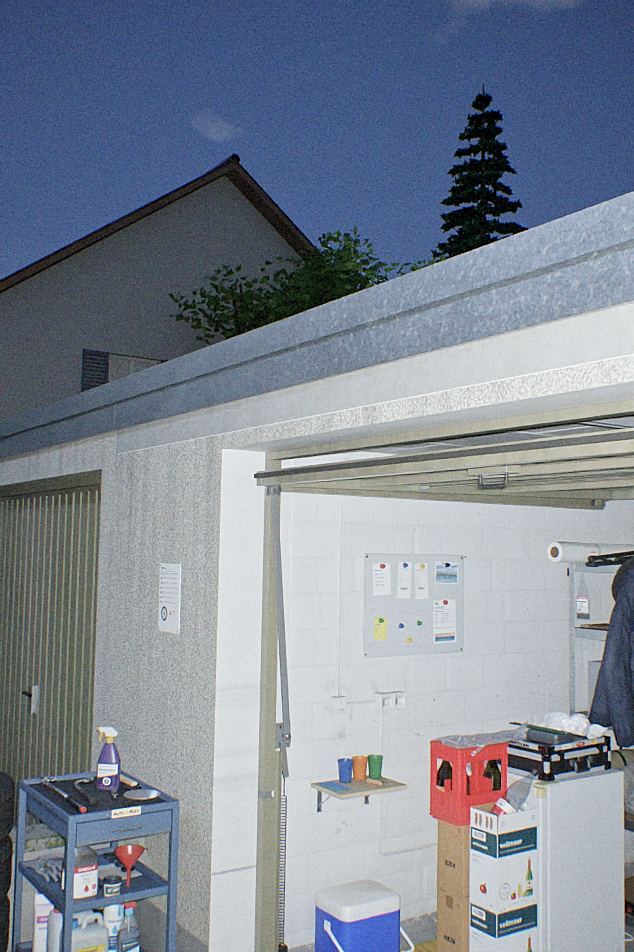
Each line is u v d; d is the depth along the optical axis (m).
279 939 3.818
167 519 4.224
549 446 2.523
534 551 5.029
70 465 5.334
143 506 4.452
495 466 3.050
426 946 4.382
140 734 4.332
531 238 2.426
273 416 3.509
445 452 2.867
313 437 3.386
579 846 4.234
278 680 4.117
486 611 4.816
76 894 3.677
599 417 2.536
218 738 3.752
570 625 5.105
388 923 4.019
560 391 2.357
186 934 3.837
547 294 2.385
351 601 4.354
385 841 4.389
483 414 2.747
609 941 4.309
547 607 5.061
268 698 3.830
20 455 6.144
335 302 3.157
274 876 3.801
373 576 4.418
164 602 4.192
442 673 4.633
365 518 4.424
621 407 2.445
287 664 4.150
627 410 2.429
